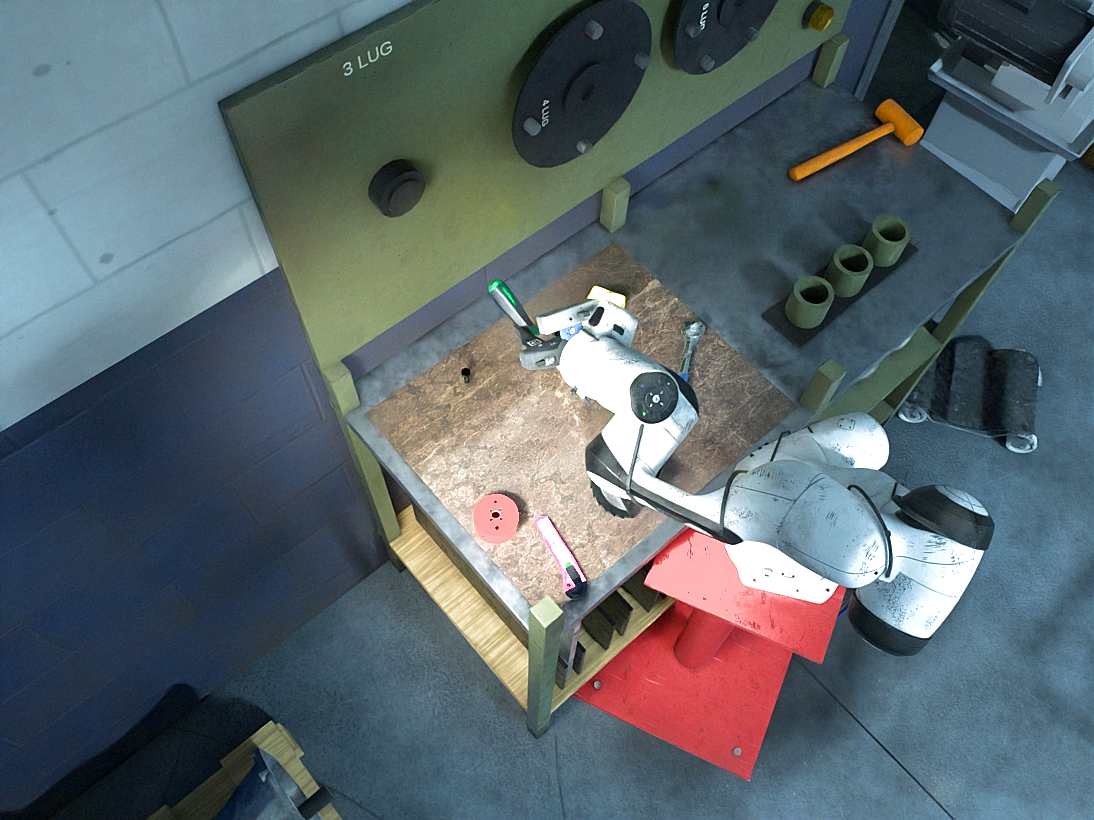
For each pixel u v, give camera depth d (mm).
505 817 2239
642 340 1829
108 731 2086
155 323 1297
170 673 2096
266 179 1220
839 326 1867
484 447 1702
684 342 1830
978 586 2569
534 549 1613
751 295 1895
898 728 2378
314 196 1304
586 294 1875
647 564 2114
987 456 2763
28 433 1278
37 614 1588
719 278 1912
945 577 1080
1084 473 2750
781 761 2327
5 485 1318
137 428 1427
